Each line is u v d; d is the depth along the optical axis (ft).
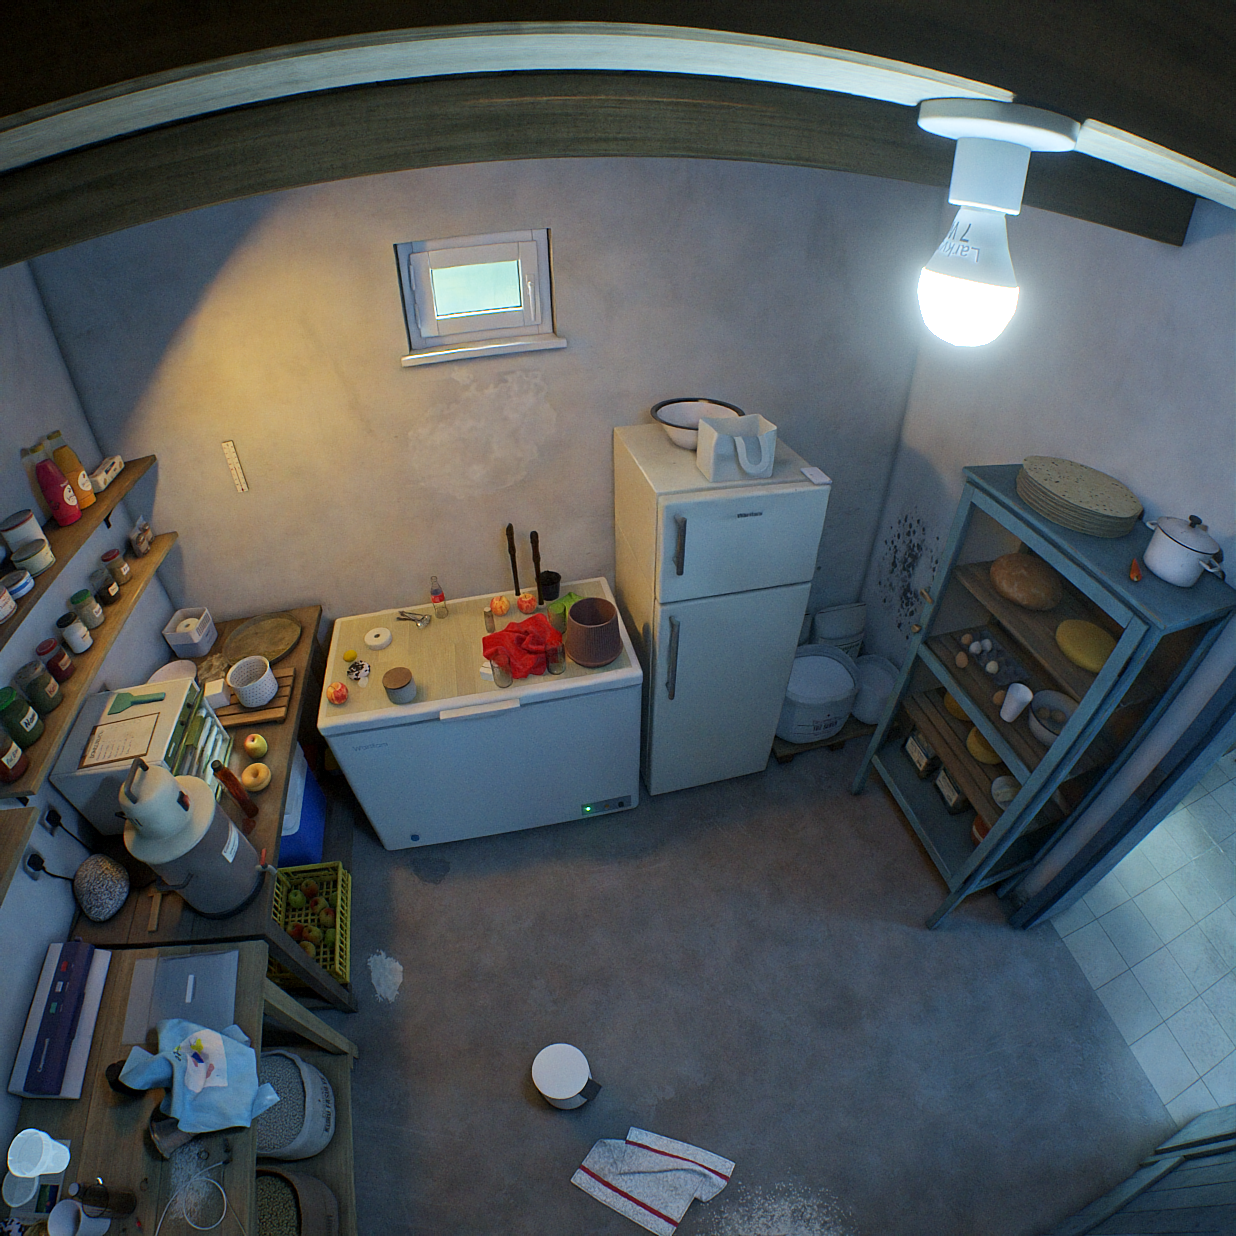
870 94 0.808
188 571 6.931
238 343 5.466
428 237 5.331
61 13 0.384
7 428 4.114
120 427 5.583
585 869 7.755
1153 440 4.288
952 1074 5.368
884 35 0.589
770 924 7.050
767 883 7.499
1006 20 0.579
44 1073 2.907
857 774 8.314
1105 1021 5.479
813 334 6.888
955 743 6.598
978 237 0.886
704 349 6.770
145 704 4.885
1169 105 0.668
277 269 5.122
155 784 3.663
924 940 6.681
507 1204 4.640
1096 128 0.701
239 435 6.087
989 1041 5.584
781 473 5.975
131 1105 3.051
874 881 7.398
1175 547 3.636
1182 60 0.617
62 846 4.269
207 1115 2.900
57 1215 2.239
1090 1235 3.330
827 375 7.290
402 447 6.719
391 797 7.053
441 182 5.011
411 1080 5.599
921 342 7.156
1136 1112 4.601
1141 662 3.714
